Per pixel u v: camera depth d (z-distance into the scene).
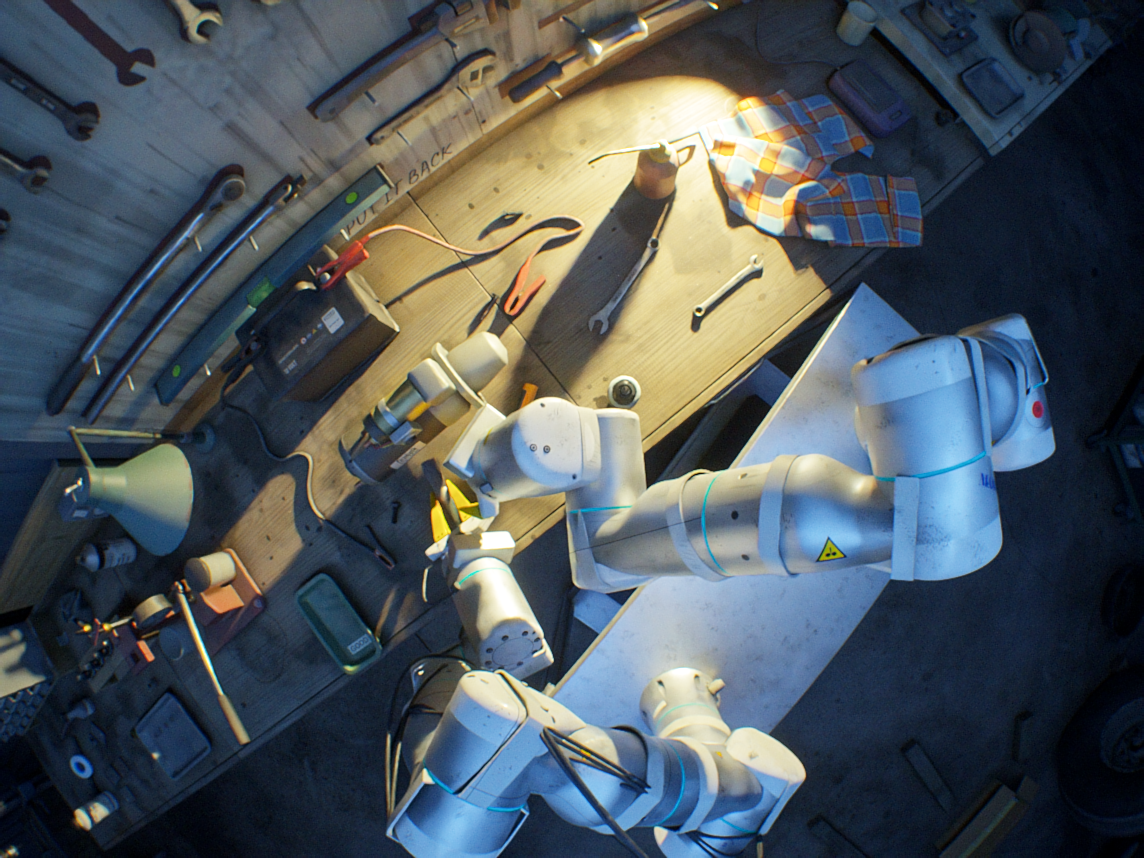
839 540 0.394
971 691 1.874
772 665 0.961
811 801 1.859
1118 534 1.897
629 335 1.008
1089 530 1.899
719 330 1.008
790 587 0.967
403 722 0.484
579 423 0.586
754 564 0.450
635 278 1.012
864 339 0.985
